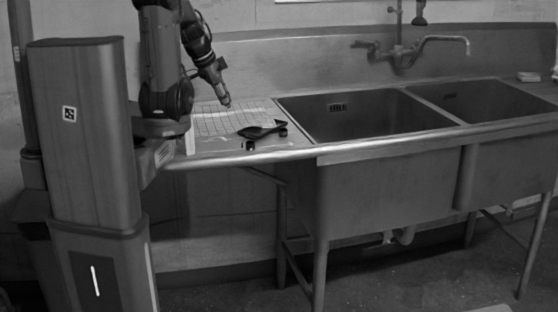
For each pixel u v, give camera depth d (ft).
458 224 7.703
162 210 6.814
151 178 3.642
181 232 6.953
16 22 3.257
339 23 6.426
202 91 6.251
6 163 6.310
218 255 7.150
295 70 6.347
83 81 3.047
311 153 4.473
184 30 3.900
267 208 7.038
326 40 6.294
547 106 5.534
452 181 5.005
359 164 4.741
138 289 3.410
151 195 6.727
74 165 3.254
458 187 5.188
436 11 6.560
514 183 5.185
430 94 6.591
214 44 6.107
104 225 3.338
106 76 3.008
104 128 3.104
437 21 6.622
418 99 5.906
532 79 6.420
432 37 6.010
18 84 3.399
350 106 6.453
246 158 4.400
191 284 7.213
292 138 4.909
